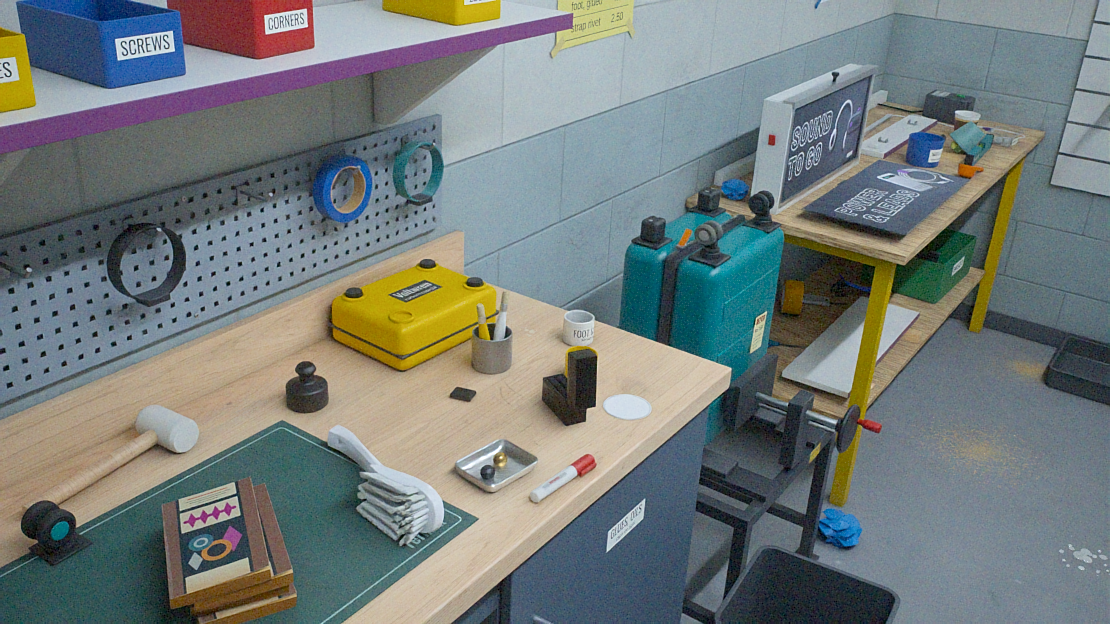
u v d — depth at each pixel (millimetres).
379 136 1765
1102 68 3520
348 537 1304
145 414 1461
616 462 1491
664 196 2749
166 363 1524
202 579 1129
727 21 2756
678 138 2718
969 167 3112
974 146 3363
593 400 1539
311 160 1652
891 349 3280
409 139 1830
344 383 1656
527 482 1435
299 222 1670
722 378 1742
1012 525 2900
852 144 3150
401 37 1406
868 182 2950
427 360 1738
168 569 1149
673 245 2222
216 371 1608
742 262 2195
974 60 3769
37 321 1358
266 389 1627
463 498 1394
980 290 3953
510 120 2087
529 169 2193
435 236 1996
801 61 3262
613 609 1677
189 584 1124
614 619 1693
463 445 1511
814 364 3063
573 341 1803
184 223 1486
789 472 2340
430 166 1898
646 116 2543
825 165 3003
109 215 1382
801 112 2726
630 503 1609
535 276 2335
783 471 2342
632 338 1848
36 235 1305
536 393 1656
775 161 2716
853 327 3304
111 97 1060
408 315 1697
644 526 1684
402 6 1552
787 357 3196
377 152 1772
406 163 1774
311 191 1672
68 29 1091
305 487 1395
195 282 1533
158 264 1470
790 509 2708
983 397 3555
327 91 1660
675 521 1795
